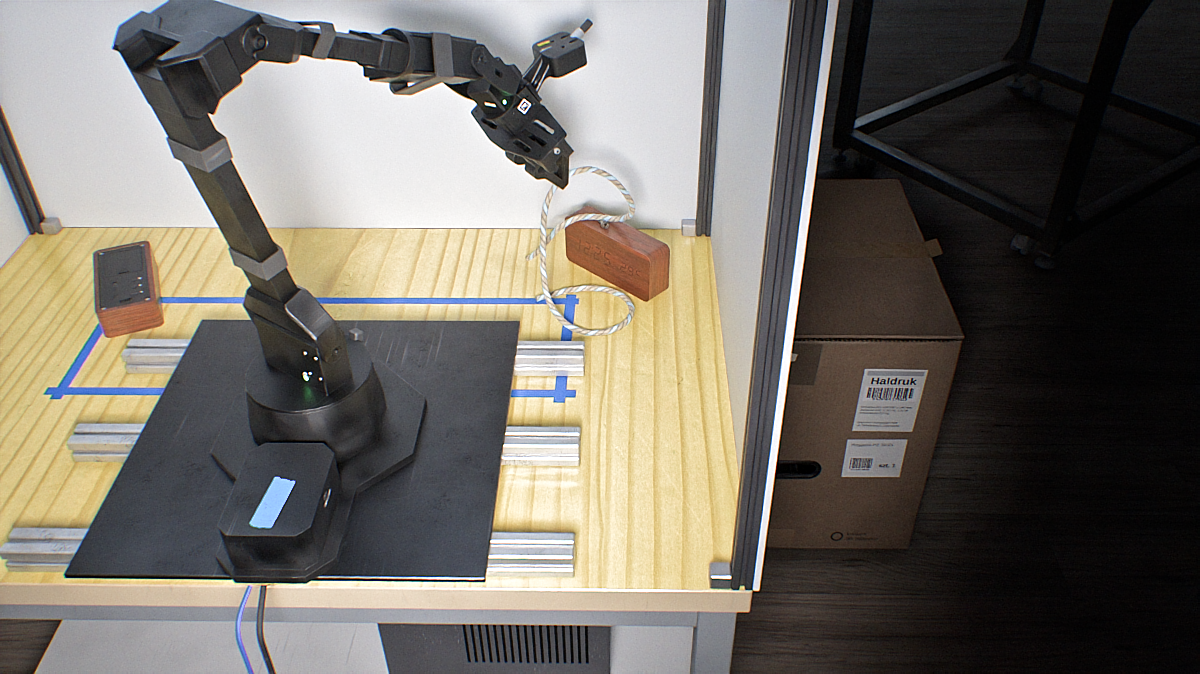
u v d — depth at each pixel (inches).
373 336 46.82
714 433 43.63
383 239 55.95
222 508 38.59
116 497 39.08
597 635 53.02
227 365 45.27
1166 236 107.15
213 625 58.93
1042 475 80.20
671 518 39.88
